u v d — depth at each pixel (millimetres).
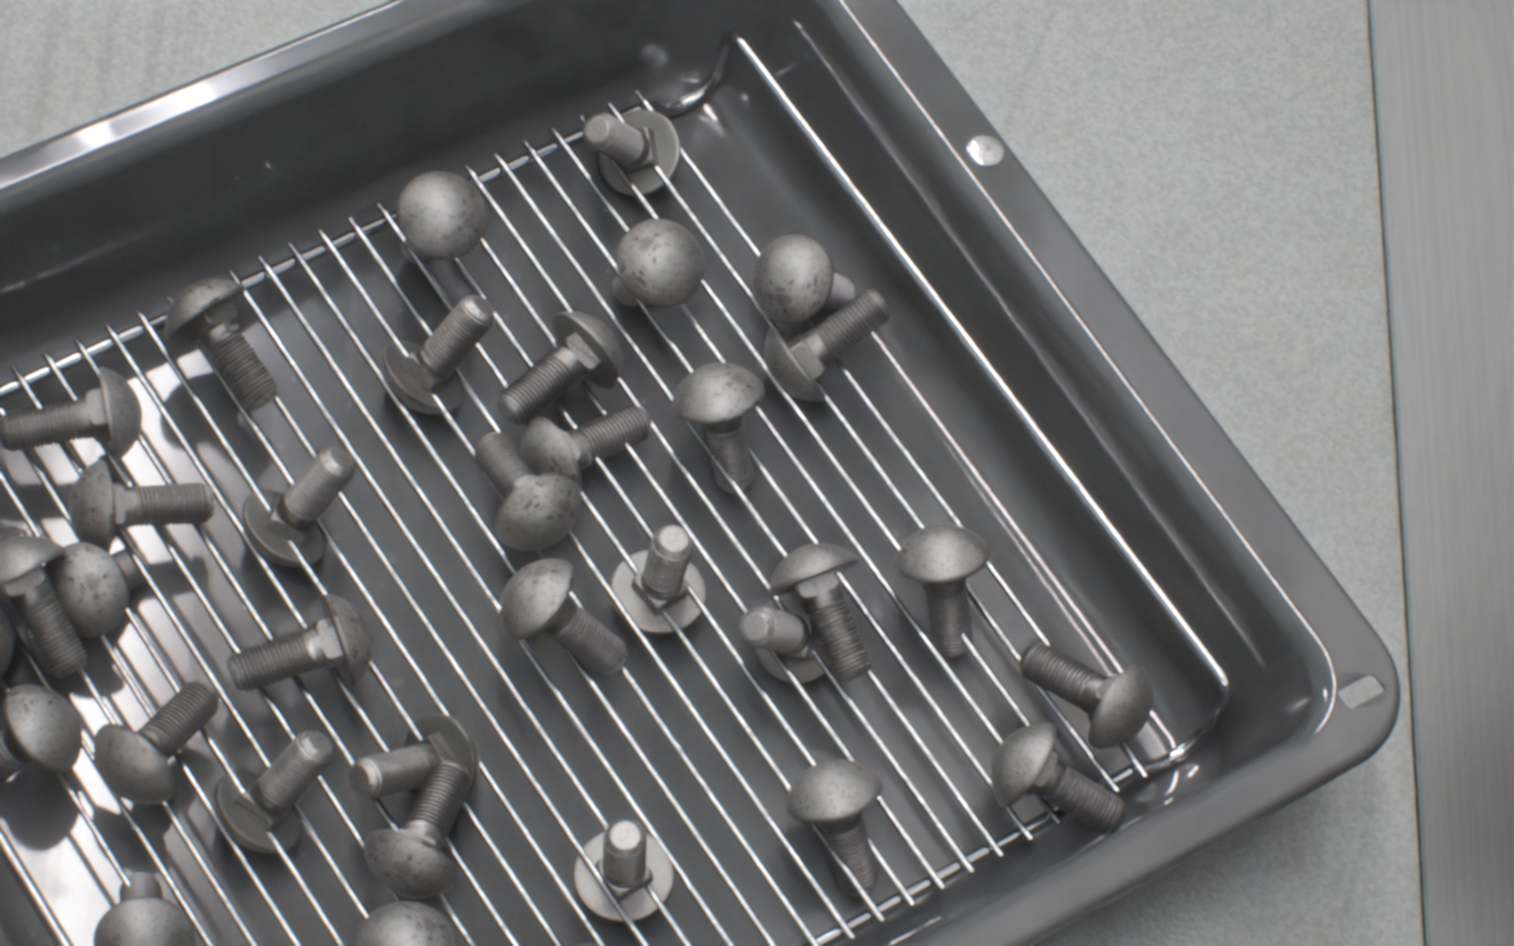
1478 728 1272
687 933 1274
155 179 1319
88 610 1261
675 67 1440
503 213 1384
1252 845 1327
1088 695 1304
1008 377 1366
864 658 1302
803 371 1357
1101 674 1310
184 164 1323
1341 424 1421
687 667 1324
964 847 1307
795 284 1364
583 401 1371
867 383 1394
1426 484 1361
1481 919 1246
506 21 1369
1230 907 1314
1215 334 1432
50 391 1336
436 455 1329
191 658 1294
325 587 1316
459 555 1311
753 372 1389
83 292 1339
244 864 1241
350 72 1340
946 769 1321
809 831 1301
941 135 1362
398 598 1319
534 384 1334
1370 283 1456
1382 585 1389
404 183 1397
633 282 1354
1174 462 1311
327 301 1353
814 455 1375
